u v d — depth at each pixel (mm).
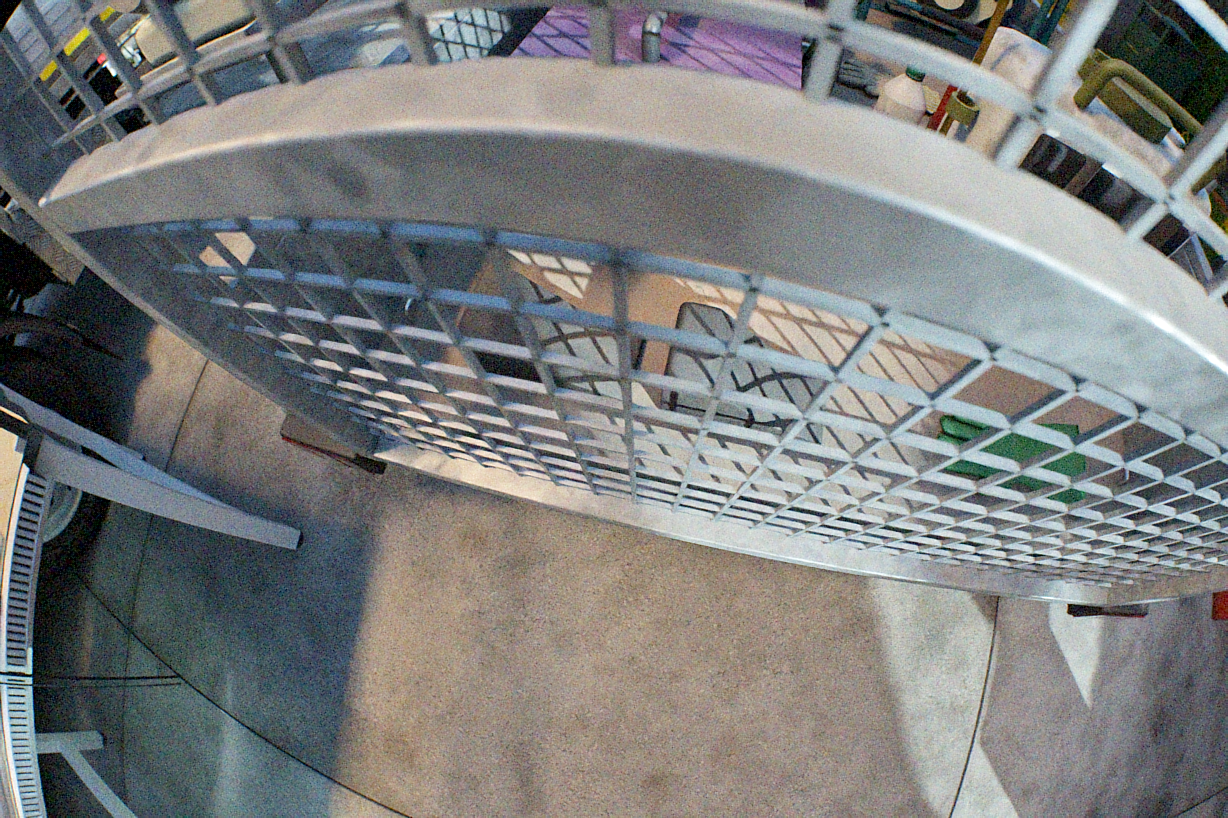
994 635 911
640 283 663
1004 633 907
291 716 855
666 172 86
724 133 79
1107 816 673
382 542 999
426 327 645
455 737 864
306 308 470
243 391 1127
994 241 75
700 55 482
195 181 102
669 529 551
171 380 1148
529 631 943
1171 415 94
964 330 103
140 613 904
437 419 424
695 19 515
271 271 214
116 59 66
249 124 91
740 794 824
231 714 839
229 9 185
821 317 645
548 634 941
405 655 920
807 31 69
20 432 278
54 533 759
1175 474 163
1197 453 402
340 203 111
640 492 495
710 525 552
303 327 281
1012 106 65
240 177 101
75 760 524
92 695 783
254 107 94
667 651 930
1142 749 731
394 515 1020
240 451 1069
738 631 940
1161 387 87
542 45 496
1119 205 322
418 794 814
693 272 152
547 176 93
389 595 962
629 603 962
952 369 621
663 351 628
